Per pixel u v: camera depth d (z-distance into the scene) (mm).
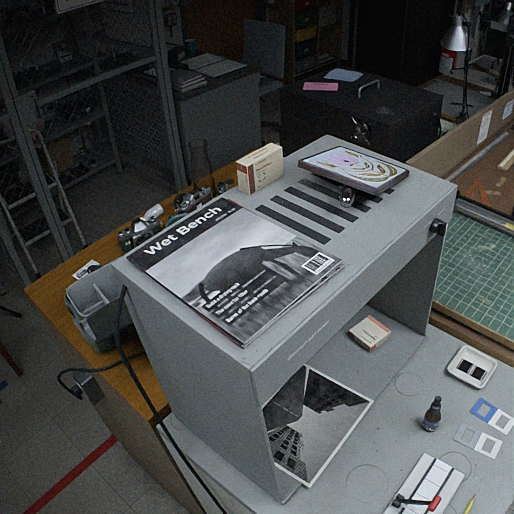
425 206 893
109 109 3222
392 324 1279
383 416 1088
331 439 1021
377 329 1233
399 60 5329
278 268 727
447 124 2269
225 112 3018
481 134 2026
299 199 881
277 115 4205
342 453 1012
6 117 1817
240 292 685
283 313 670
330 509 916
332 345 1213
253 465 861
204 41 4026
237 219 809
